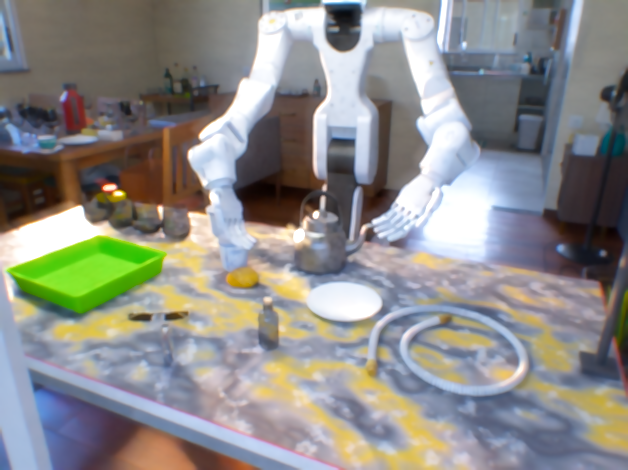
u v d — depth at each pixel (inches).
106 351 35.53
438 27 143.96
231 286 45.13
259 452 28.05
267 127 139.38
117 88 167.85
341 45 59.92
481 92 255.84
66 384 34.68
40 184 120.30
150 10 176.61
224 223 43.42
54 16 141.78
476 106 259.10
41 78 140.96
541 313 41.14
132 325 38.80
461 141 38.87
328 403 30.64
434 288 45.15
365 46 58.67
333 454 26.85
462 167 40.76
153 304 41.92
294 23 60.55
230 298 43.03
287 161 157.65
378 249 53.55
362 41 58.53
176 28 176.16
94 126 115.12
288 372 33.47
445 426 28.89
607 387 32.33
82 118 103.62
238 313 40.67
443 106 43.17
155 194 94.96
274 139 143.97
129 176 89.77
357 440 27.81
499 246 125.52
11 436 27.13
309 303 41.14
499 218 145.73
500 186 178.47
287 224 139.21
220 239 47.89
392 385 32.31
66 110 101.73
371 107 63.87
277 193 152.87
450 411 30.08
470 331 38.46
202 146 46.36
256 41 165.62
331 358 35.00
